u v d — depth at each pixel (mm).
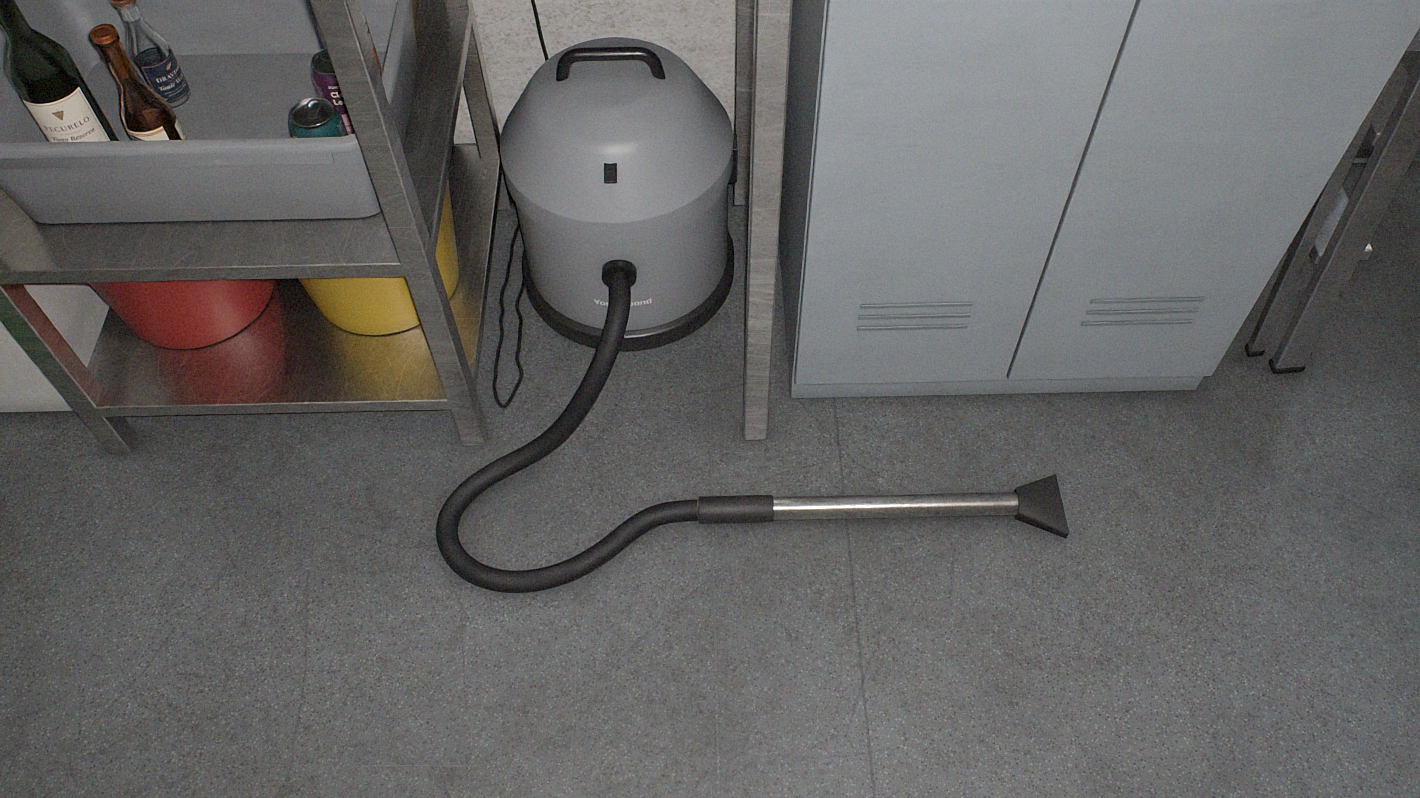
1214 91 1312
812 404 1826
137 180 1411
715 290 1849
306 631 1611
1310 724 1522
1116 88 1305
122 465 1773
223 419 1820
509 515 1715
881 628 1605
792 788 1479
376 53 1602
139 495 1741
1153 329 1671
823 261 1536
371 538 1695
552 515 1714
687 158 1596
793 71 1647
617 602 1632
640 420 1812
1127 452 1769
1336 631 1597
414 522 1710
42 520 1718
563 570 1627
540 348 1896
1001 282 1578
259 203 1453
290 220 1484
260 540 1695
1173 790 1474
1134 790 1474
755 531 1695
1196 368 1752
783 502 1680
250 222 1482
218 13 1624
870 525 1699
